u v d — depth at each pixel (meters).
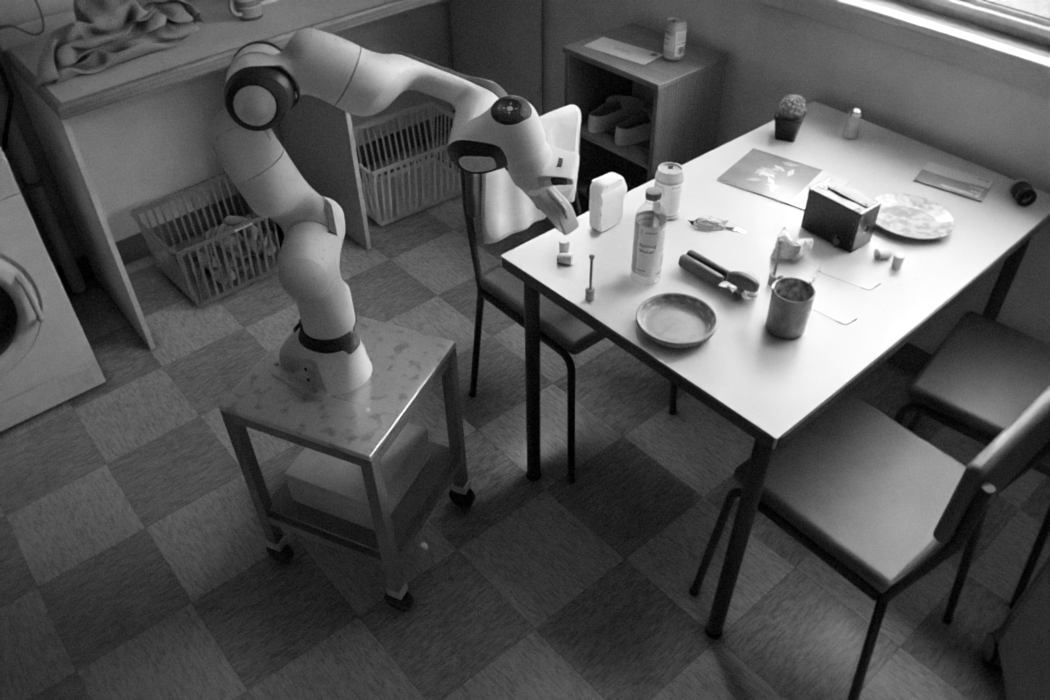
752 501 1.608
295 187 1.508
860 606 1.990
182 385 2.682
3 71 2.519
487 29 3.455
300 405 1.766
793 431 1.444
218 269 2.946
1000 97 2.009
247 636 1.995
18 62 2.475
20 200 2.227
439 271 3.102
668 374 1.570
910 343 2.552
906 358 2.585
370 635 1.989
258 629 2.009
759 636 1.945
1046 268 2.107
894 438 1.765
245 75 1.318
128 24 2.410
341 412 1.746
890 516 1.612
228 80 1.337
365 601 2.060
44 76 2.288
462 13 3.537
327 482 1.937
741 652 1.916
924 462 1.711
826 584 2.042
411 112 3.557
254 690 1.889
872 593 1.532
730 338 1.619
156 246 2.972
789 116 2.169
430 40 3.615
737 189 2.038
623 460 2.377
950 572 2.047
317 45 1.360
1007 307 2.243
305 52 1.356
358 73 1.386
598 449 2.412
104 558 2.179
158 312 2.979
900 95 2.219
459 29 3.606
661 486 2.300
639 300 1.719
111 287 2.928
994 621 1.936
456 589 2.078
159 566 2.156
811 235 1.877
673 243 1.871
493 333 2.822
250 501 2.312
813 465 1.719
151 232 2.881
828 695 1.825
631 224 1.935
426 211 3.422
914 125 2.226
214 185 3.305
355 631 1.998
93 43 2.327
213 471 2.400
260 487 1.954
